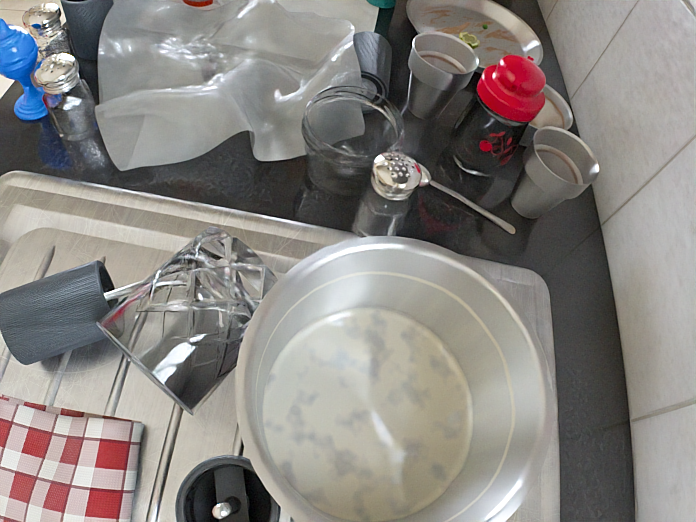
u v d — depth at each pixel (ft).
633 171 1.256
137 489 0.817
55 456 0.775
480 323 0.927
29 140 1.148
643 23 1.242
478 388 0.992
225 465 0.699
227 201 1.170
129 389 0.910
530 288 1.208
